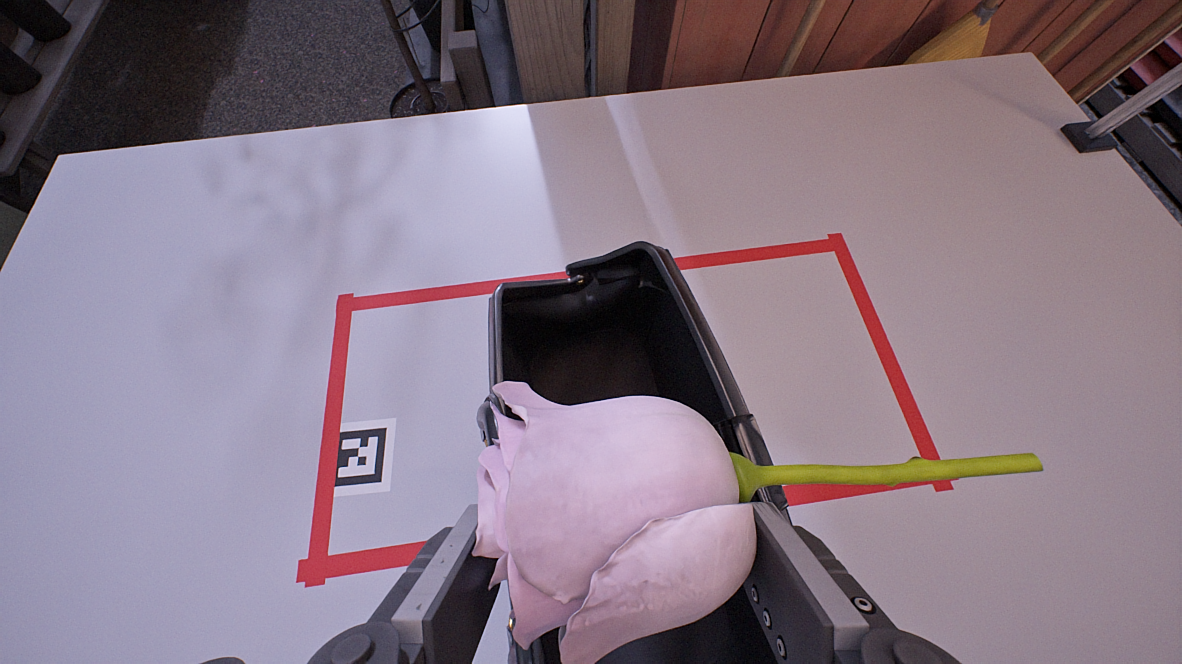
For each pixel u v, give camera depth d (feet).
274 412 1.662
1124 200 2.028
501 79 6.681
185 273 1.929
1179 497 1.495
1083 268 1.879
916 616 1.363
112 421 1.656
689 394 1.207
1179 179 5.459
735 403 0.804
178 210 2.077
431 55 6.942
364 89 6.643
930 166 2.129
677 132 2.246
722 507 0.236
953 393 1.658
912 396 1.654
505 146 2.221
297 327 1.811
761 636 1.039
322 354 1.759
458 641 0.229
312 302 1.859
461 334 1.788
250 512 1.515
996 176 2.098
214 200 2.100
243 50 7.078
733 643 1.286
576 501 0.230
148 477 1.568
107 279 1.921
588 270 1.156
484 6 7.466
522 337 1.478
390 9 4.009
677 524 0.229
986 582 1.399
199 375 1.728
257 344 1.781
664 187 2.095
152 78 6.823
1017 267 1.885
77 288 1.904
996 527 1.465
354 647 0.174
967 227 1.976
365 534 1.482
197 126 6.362
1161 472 1.529
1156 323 1.767
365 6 7.531
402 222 2.029
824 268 1.896
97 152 2.244
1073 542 1.443
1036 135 2.206
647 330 1.593
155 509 1.523
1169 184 5.556
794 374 1.698
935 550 1.439
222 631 1.371
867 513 1.488
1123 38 3.356
